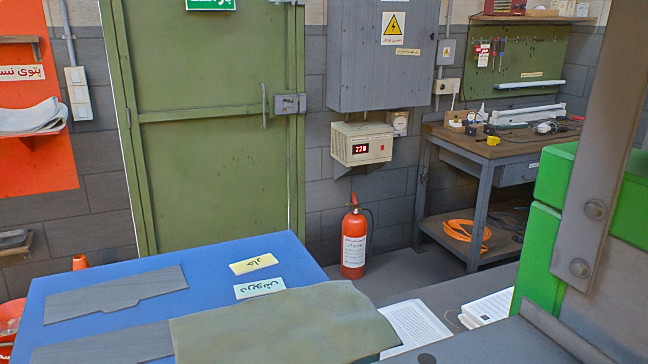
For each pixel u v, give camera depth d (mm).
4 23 1742
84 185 2071
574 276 352
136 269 578
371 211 2824
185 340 449
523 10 2586
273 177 2505
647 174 310
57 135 1951
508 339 342
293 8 2188
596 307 350
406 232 3011
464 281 1055
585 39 2892
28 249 1912
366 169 2696
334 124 2438
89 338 455
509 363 319
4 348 1884
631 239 314
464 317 893
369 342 457
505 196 3295
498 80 2850
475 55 2706
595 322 353
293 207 2582
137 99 2076
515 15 2582
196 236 2437
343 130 2345
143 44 2007
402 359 321
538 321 352
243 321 482
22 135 1654
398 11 2217
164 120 2121
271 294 527
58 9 1800
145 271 574
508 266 1118
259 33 2200
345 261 2667
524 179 2437
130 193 2172
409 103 2434
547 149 369
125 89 2006
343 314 496
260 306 506
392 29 2237
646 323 316
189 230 2408
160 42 2033
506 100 2970
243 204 2487
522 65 2889
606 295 341
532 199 3320
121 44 1938
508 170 2360
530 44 2855
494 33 2708
